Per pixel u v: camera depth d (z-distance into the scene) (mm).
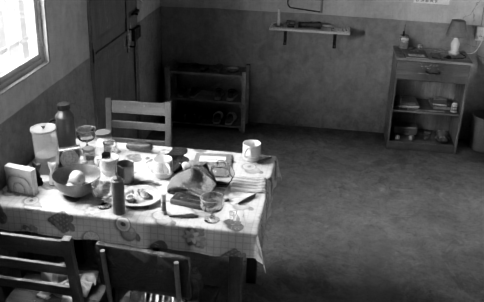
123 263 2264
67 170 2850
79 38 3693
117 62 4413
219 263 3638
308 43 5290
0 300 2456
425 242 3875
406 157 5038
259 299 3336
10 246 2297
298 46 5315
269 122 5641
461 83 4841
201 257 3691
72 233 2664
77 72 3712
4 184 2941
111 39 4267
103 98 4198
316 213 4191
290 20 5214
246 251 2568
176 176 2877
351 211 4222
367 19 5126
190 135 5365
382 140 5347
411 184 4602
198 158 3140
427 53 4970
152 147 3191
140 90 5016
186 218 2621
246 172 3028
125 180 2870
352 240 3888
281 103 5548
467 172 4802
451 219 4138
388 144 5169
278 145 5206
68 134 3112
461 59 4839
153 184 2895
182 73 5303
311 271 3580
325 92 5441
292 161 4927
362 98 5408
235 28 5341
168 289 2273
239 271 2696
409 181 4646
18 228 2714
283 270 3585
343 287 3443
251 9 5251
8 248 2305
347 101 5442
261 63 5429
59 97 3487
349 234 3952
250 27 5316
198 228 2563
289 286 3446
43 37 3275
